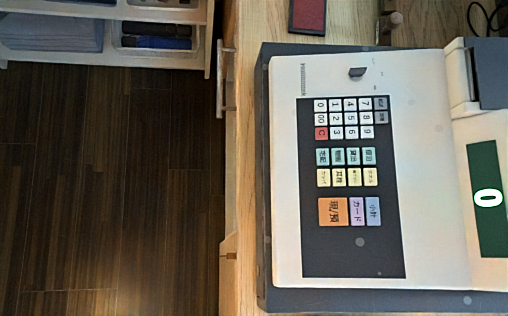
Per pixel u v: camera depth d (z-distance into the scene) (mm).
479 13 890
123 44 1608
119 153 1652
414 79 656
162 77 1738
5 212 1564
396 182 623
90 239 1573
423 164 627
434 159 627
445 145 631
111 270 1557
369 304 636
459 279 590
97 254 1564
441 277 592
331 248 610
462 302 651
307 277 604
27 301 1509
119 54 1626
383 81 659
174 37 1681
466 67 633
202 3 1363
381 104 644
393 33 861
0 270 1522
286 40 833
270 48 710
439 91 649
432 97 648
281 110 661
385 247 605
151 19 1335
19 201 1577
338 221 611
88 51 1615
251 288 724
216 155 1691
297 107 659
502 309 655
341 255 607
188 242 1606
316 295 630
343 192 626
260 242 669
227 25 1343
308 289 631
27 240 1551
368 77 662
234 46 1302
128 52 1647
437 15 880
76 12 1311
